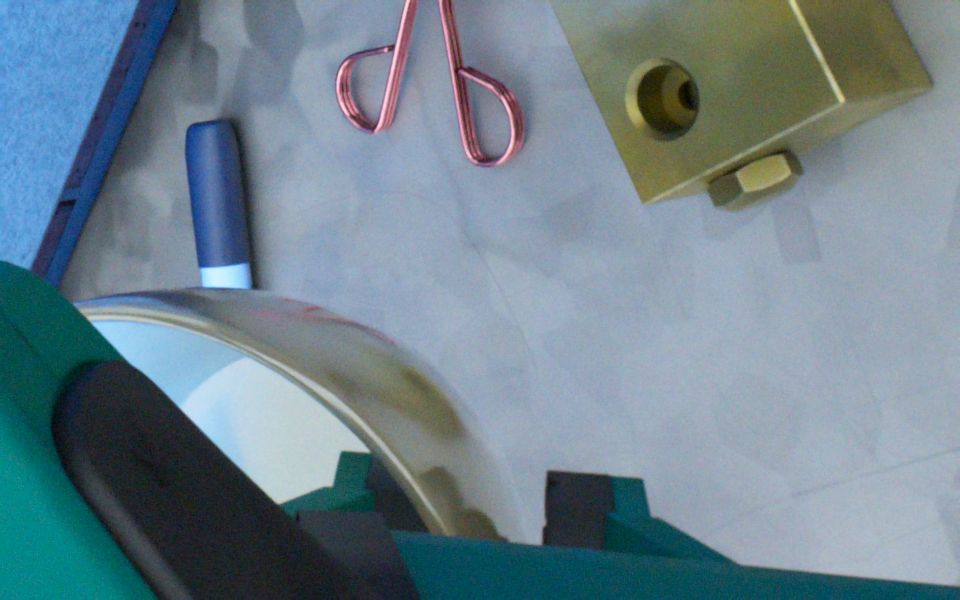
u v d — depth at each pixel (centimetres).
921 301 46.9
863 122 47.4
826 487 49.0
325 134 61.5
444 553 22.3
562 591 21.4
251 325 26.7
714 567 22.2
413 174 58.8
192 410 34.0
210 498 12.1
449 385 29.7
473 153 56.5
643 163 46.8
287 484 33.3
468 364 57.5
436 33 57.9
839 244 48.5
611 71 47.4
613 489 26.7
